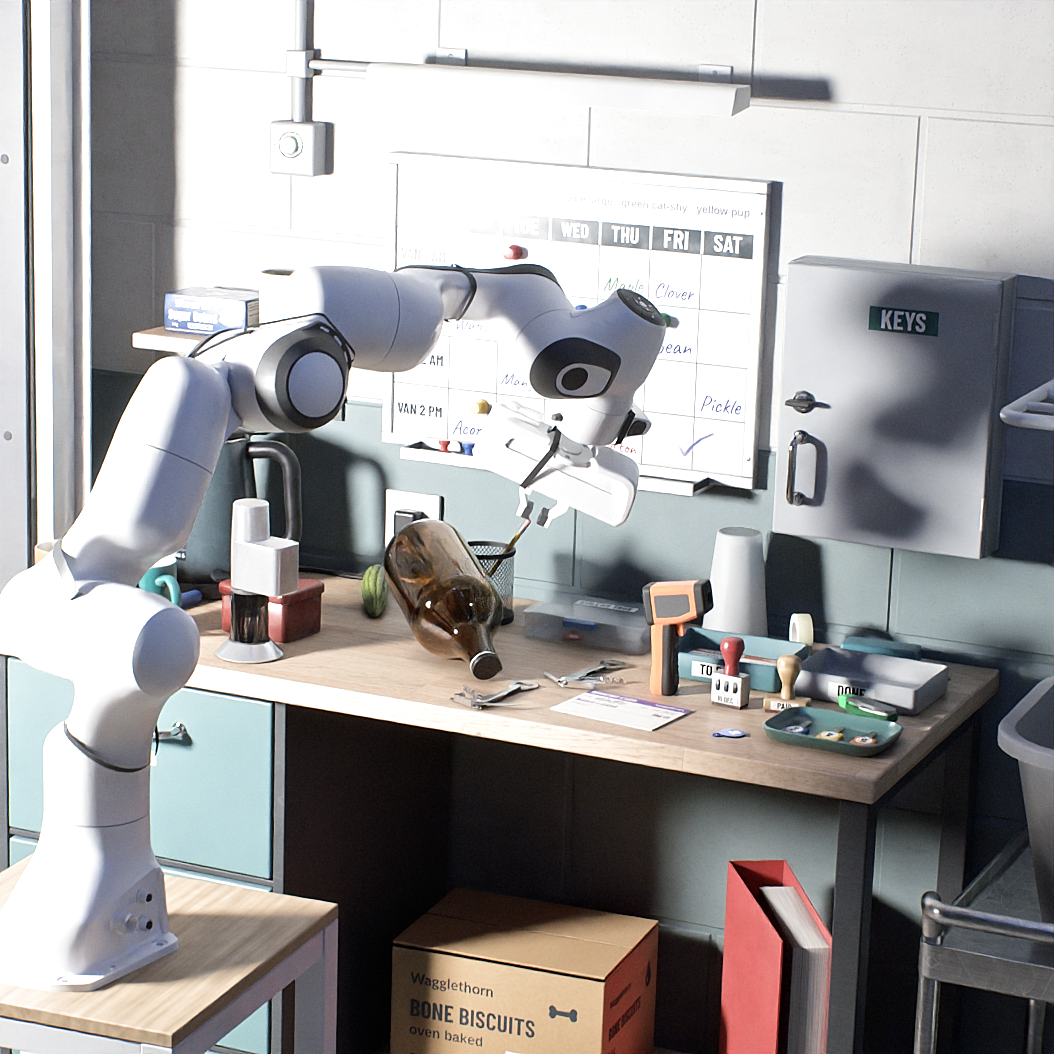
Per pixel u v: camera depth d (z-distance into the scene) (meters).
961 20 3.452
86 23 3.778
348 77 3.825
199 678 3.487
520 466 3.350
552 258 3.731
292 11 3.840
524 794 3.924
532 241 3.738
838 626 3.678
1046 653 3.563
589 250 3.706
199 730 3.536
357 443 3.928
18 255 3.810
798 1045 3.453
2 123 3.779
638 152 3.666
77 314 3.874
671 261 3.660
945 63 3.471
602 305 3.223
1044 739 3.241
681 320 3.670
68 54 3.783
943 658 3.623
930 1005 3.072
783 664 3.347
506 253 3.733
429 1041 3.703
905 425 3.501
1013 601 3.568
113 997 2.818
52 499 3.880
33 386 3.851
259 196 3.918
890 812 3.695
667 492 3.656
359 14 3.798
